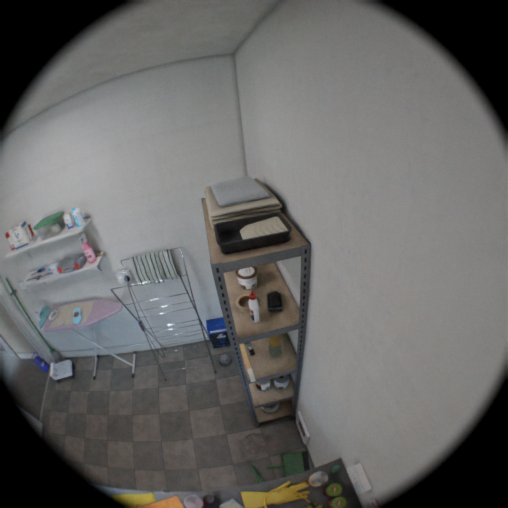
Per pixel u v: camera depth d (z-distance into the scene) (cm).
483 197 21.2
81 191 156.9
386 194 43.2
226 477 140.2
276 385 161.3
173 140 158.7
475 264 24.6
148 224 186.9
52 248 171.1
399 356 45.7
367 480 57.3
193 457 155.9
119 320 229.4
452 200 27.2
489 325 21.8
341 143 54.0
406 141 33.3
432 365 34.7
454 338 29.4
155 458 151.4
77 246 178.2
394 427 46.1
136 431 173.0
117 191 166.3
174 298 230.4
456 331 29.0
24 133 113.5
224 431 178.5
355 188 53.7
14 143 113.1
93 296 207.3
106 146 146.3
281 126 90.3
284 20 55.4
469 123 19.5
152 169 165.7
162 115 146.9
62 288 193.4
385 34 25.5
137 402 201.0
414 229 37.4
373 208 48.7
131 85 128.2
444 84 20.5
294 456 152.9
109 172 157.0
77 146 138.3
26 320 197.1
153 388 216.5
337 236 68.3
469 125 19.6
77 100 119.7
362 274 58.6
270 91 90.5
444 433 27.8
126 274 200.1
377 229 48.9
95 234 178.1
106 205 169.1
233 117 159.9
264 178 136.2
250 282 131.0
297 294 119.6
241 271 133.4
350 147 50.9
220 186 128.5
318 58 48.9
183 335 259.4
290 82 69.8
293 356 141.8
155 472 139.1
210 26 72.6
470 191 23.3
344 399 79.0
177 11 50.4
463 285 27.3
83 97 120.3
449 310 30.7
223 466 149.3
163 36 72.6
